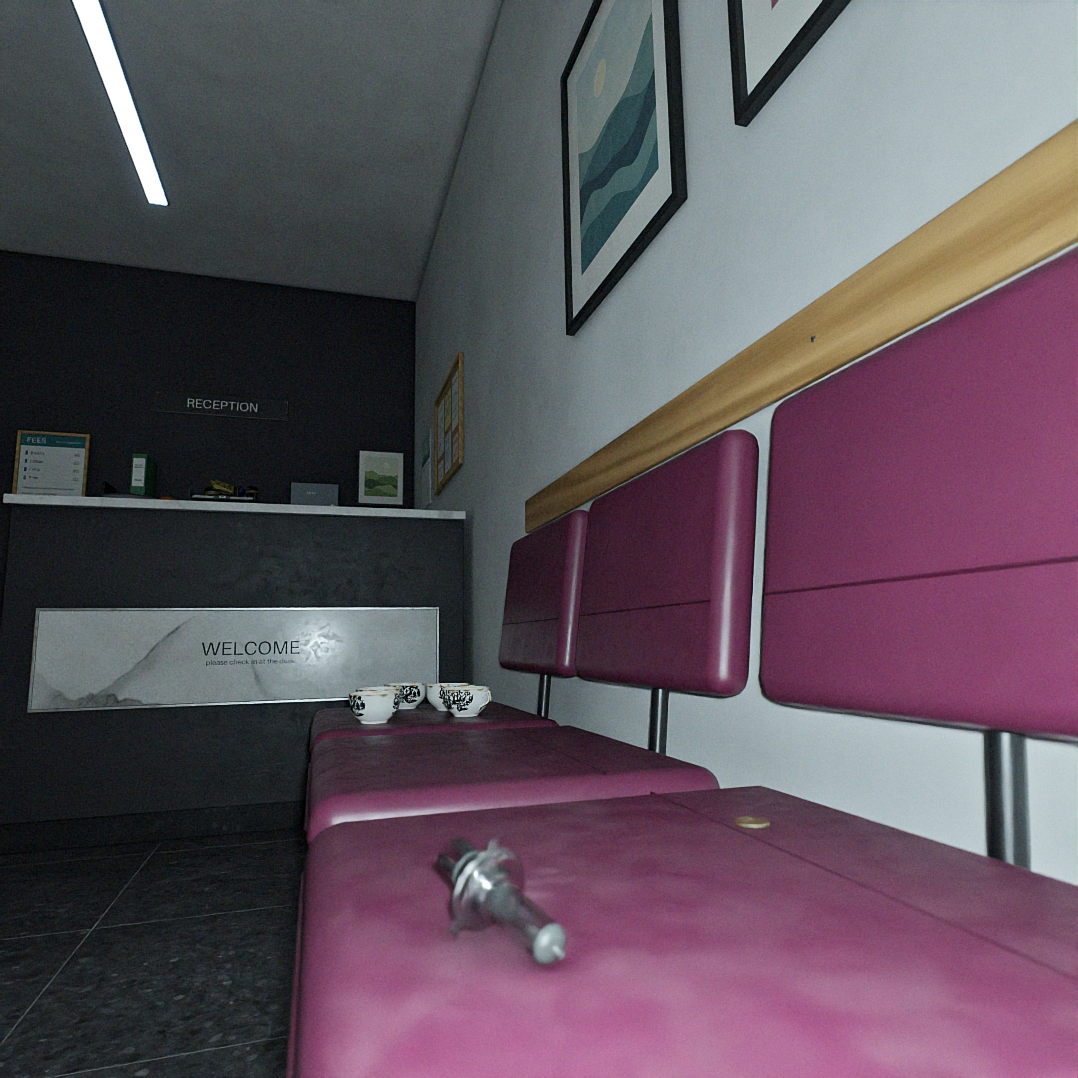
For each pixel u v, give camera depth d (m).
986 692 0.485
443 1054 0.251
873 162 0.752
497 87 2.474
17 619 2.207
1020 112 0.594
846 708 0.627
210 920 1.586
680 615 0.914
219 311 4.205
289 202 3.531
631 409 1.325
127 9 2.453
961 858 0.462
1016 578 0.476
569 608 1.368
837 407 0.679
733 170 1.013
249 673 2.373
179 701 2.300
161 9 2.455
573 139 1.661
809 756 0.824
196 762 2.297
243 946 1.445
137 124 2.972
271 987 1.269
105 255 3.979
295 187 3.416
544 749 0.958
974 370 0.534
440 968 0.318
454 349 3.156
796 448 0.731
